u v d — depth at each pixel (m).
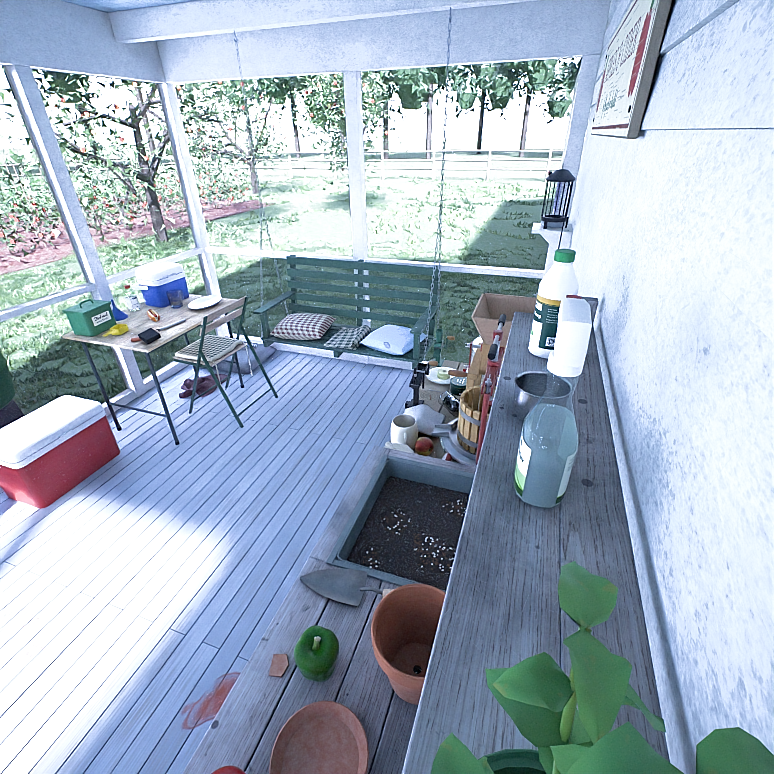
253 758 0.687
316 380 3.471
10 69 2.245
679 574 0.344
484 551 0.430
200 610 1.800
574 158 2.493
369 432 2.854
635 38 0.919
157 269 2.879
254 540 2.107
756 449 0.270
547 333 0.766
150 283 2.836
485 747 0.293
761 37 0.364
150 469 2.573
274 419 3.003
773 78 0.324
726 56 0.438
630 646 0.349
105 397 2.780
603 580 0.158
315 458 2.634
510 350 0.824
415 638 0.827
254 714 0.739
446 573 1.037
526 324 0.934
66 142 6.236
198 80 2.996
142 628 1.738
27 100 2.306
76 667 1.613
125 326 2.555
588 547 0.432
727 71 0.425
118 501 2.348
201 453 2.693
